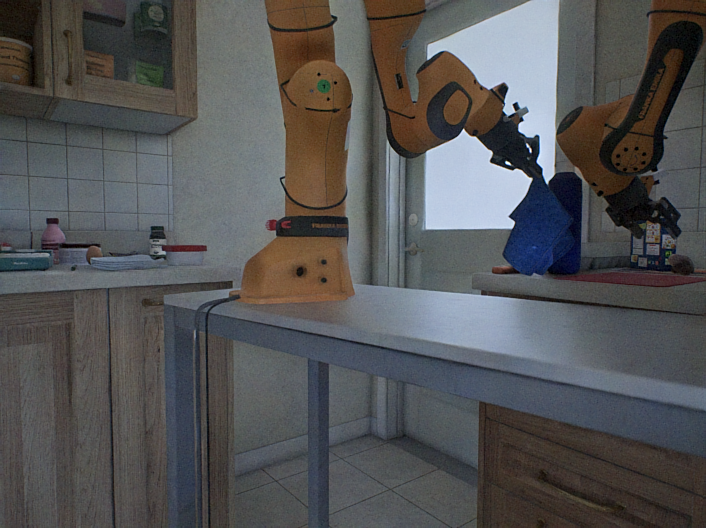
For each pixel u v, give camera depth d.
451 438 2.170
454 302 0.778
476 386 0.461
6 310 1.050
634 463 0.896
